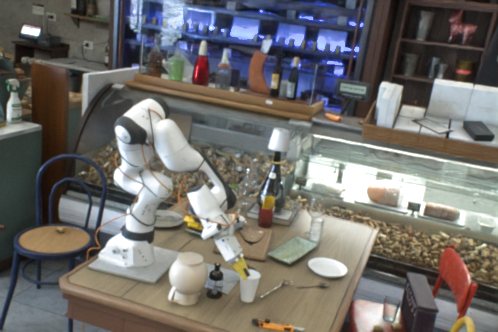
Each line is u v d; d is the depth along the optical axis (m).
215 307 2.103
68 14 6.294
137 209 2.236
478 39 5.140
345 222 3.084
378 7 4.747
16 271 3.066
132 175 2.214
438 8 5.187
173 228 2.728
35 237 3.137
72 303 2.193
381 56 4.970
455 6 4.794
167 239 2.604
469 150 3.186
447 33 5.209
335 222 3.065
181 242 2.591
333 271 2.504
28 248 3.017
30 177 3.678
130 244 2.278
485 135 3.157
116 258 2.318
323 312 2.167
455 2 4.772
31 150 3.632
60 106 3.798
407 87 5.428
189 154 2.006
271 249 2.639
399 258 3.183
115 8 5.558
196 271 2.050
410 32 5.308
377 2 4.741
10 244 3.645
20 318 3.220
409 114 3.472
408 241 3.323
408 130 3.280
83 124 3.791
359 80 4.946
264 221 2.920
